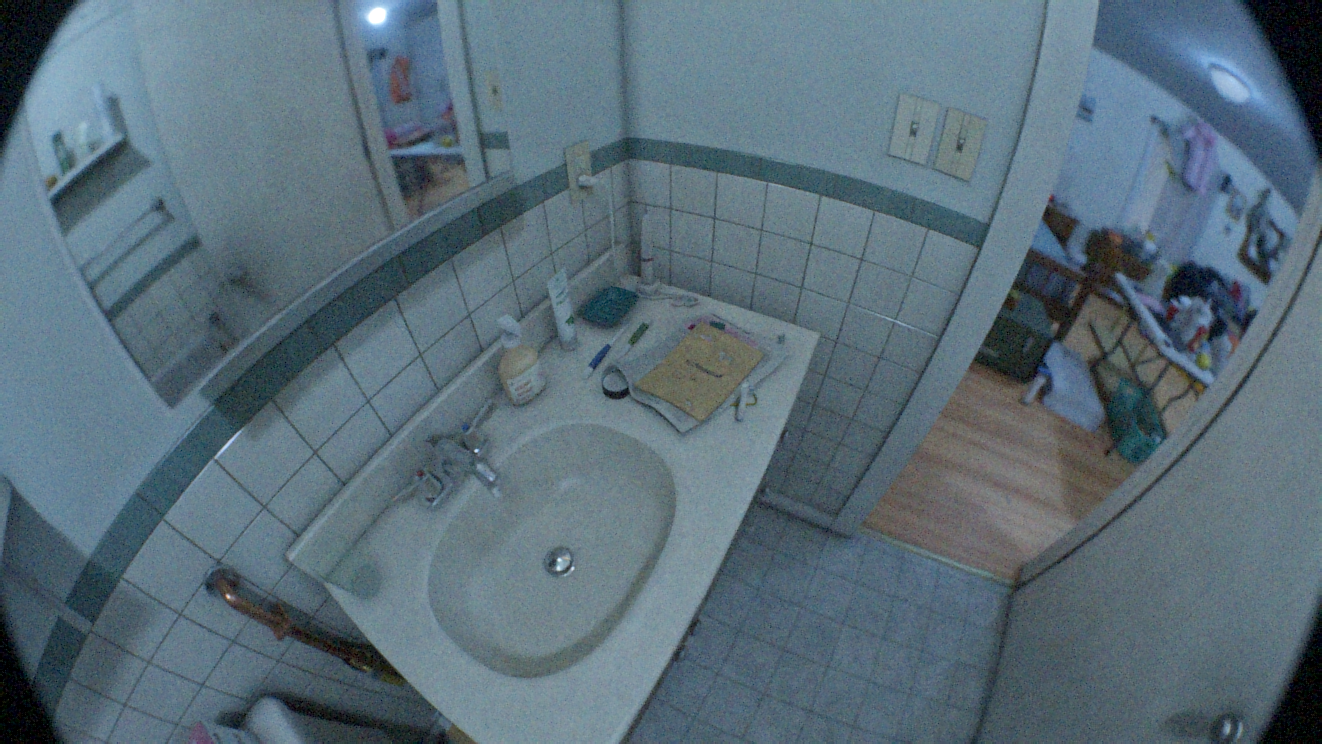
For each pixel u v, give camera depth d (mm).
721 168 792
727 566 1312
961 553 1264
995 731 729
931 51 454
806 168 707
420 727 802
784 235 824
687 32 625
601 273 921
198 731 205
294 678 438
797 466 1269
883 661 1042
